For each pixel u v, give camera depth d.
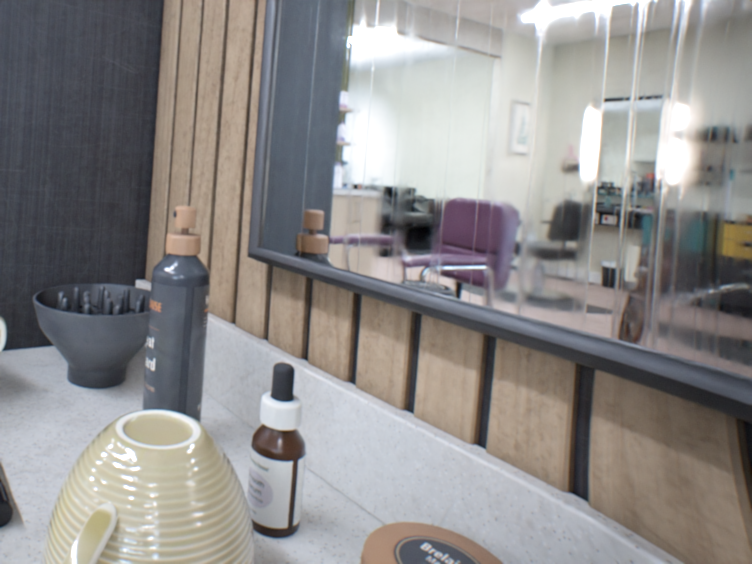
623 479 0.265
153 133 0.716
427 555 0.274
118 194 0.698
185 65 0.650
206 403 0.535
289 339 0.470
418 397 0.361
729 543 0.244
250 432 0.483
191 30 0.642
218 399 0.538
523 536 0.290
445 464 0.330
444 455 0.331
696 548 0.250
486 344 0.329
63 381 0.563
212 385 0.548
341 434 0.402
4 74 0.628
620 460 0.266
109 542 0.258
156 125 0.708
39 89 0.647
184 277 0.436
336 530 0.356
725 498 0.243
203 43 0.617
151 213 0.707
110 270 0.698
